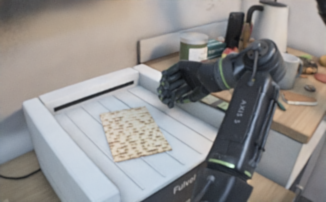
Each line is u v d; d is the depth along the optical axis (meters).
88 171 0.387
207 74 0.475
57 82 0.742
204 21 1.123
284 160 0.630
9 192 0.585
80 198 0.387
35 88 0.697
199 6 1.065
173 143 0.517
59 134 0.466
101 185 0.364
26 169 0.670
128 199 0.392
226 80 0.456
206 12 1.111
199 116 0.598
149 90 0.715
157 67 0.895
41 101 0.579
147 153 0.485
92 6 0.733
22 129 0.706
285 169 0.635
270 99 0.397
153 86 0.696
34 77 0.684
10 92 0.644
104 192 0.352
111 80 0.673
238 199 0.343
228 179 0.339
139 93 0.697
